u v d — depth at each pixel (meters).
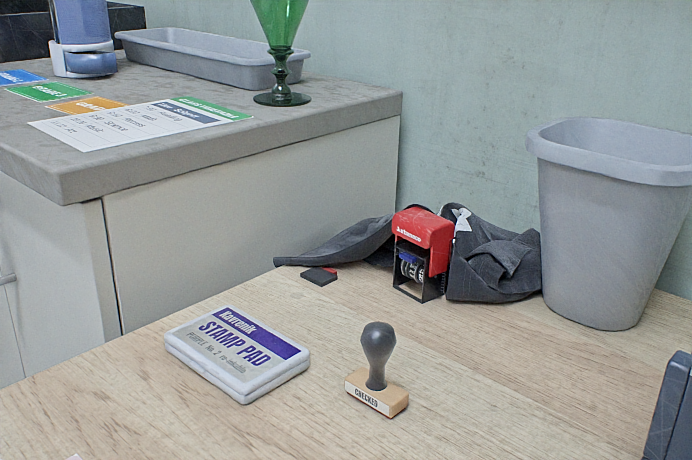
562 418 0.481
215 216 0.654
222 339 0.538
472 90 0.770
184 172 0.605
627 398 0.503
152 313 0.631
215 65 0.819
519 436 0.462
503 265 0.621
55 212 0.591
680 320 0.609
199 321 0.562
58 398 0.491
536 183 0.748
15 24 0.932
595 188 0.530
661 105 0.630
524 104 0.729
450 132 0.809
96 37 0.839
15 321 0.785
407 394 0.480
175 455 0.439
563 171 0.544
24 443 0.447
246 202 0.679
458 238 0.622
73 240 0.581
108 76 0.860
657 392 0.511
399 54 0.828
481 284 0.612
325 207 0.776
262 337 0.542
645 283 0.558
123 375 0.518
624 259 0.542
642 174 0.491
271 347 0.529
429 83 0.809
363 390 0.484
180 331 0.548
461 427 0.470
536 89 0.714
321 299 0.633
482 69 0.752
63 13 0.815
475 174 0.802
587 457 0.445
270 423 0.470
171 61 0.885
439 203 0.854
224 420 0.472
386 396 0.475
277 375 0.501
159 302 0.634
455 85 0.784
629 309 0.573
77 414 0.475
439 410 0.486
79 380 0.511
